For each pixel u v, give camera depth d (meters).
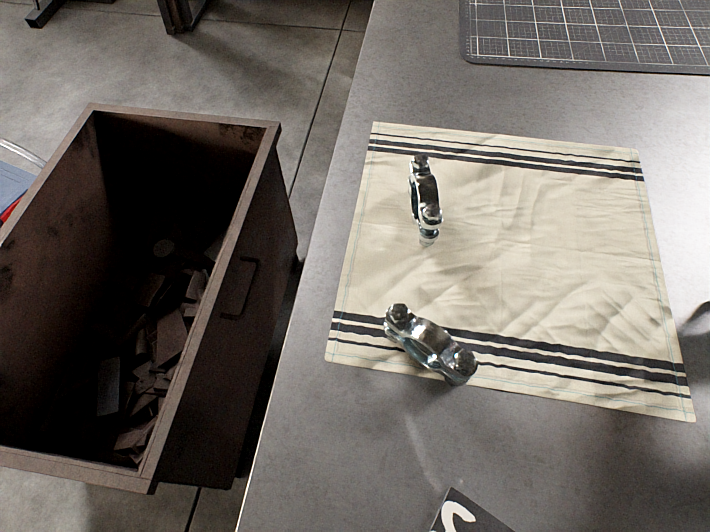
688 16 0.762
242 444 1.181
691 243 0.535
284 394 0.455
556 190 0.580
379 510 0.400
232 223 0.906
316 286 0.518
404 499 0.404
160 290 1.242
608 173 0.593
